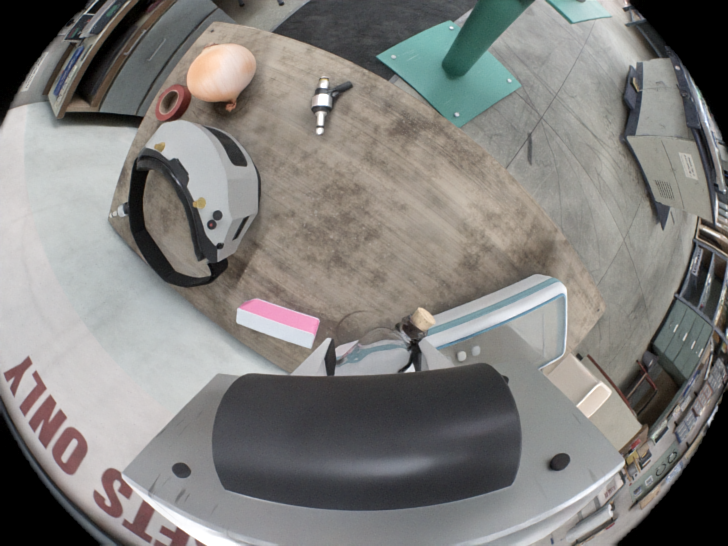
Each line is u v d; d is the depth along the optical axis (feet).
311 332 0.976
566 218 3.101
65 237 0.628
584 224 3.087
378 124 0.787
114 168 1.315
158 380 0.659
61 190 0.696
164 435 0.175
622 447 1.386
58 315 0.426
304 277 0.976
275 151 0.834
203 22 1.542
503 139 2.856
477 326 0.758
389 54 2.540
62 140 0.807
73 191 0.801
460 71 2.394
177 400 0.656
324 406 0.173
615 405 2.187
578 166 2.802
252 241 0.944
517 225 0.860
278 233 0.929
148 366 0.668
